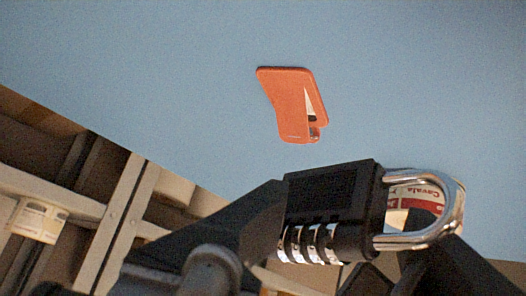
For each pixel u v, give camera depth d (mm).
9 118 1133
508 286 130
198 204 1259
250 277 117
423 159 502
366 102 420
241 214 151
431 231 145
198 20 373
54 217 843
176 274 115
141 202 905
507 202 548
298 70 394
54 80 609
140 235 937
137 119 663
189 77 479
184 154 767
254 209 156
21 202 832
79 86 603
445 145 455
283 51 380
